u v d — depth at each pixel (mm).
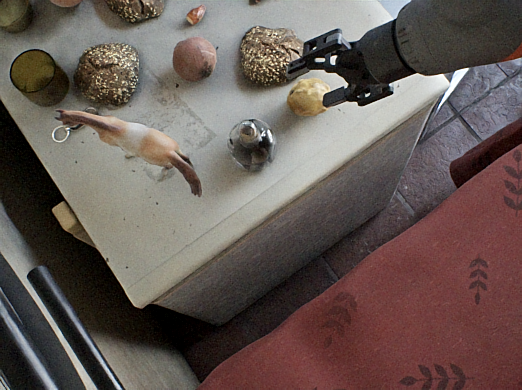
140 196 1144
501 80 2095
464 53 803
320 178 1142
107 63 1156
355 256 1998
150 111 1178
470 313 1021
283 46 1149
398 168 1557
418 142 2069
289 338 1031
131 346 1466
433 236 1044
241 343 1961
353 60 903
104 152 1166
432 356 1010
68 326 368
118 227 1134
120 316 1556
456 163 1550
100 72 1157
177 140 1162
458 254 1041
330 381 1015
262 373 1018
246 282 1571
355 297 1030
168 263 1112
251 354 1026
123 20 1222
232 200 1131
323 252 2007
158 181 1147
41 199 1594
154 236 1126
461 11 745
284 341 1029
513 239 1042
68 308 374
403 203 2028
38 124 1187
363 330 1024
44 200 1617
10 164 1535
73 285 1353
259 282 1692
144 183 1148
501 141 1331
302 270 1999
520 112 2068
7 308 322
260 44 1152
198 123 1167
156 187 1145
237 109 1168
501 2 726
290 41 1161
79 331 368
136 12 1196
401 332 1021
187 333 1977
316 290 1983
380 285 1033
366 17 1194
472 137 2060
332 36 882
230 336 1967
